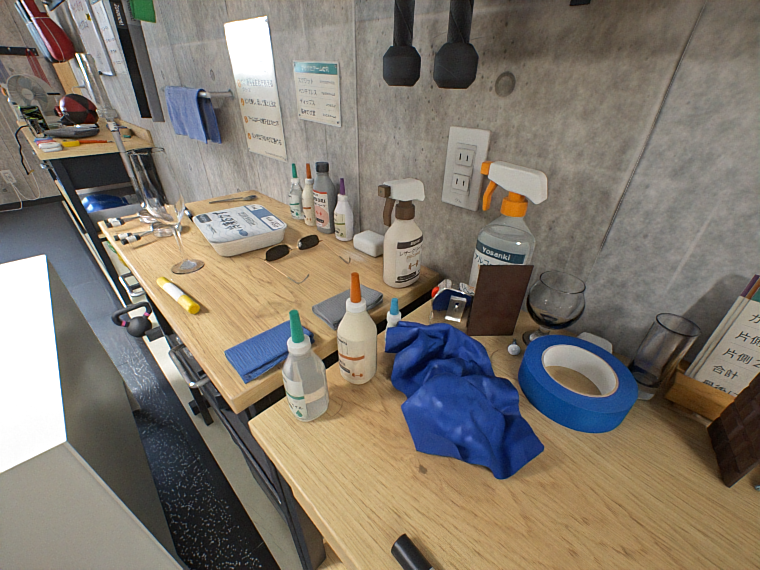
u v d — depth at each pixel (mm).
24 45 2864
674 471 318
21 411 524
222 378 404
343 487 300
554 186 432
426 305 542
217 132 979
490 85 440
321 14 594
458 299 461
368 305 520
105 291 2034
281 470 321
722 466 318
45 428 500
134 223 810
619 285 424
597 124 375
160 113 1168
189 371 900
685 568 254
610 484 306
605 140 376
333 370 419
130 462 778
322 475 308
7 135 2991
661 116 336
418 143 555
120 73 1613
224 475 1117
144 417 1298
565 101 388
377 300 533
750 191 313
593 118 376
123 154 1511
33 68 2949
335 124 677
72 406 578
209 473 1122
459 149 498
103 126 2133
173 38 1056
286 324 472
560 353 420
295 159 834
